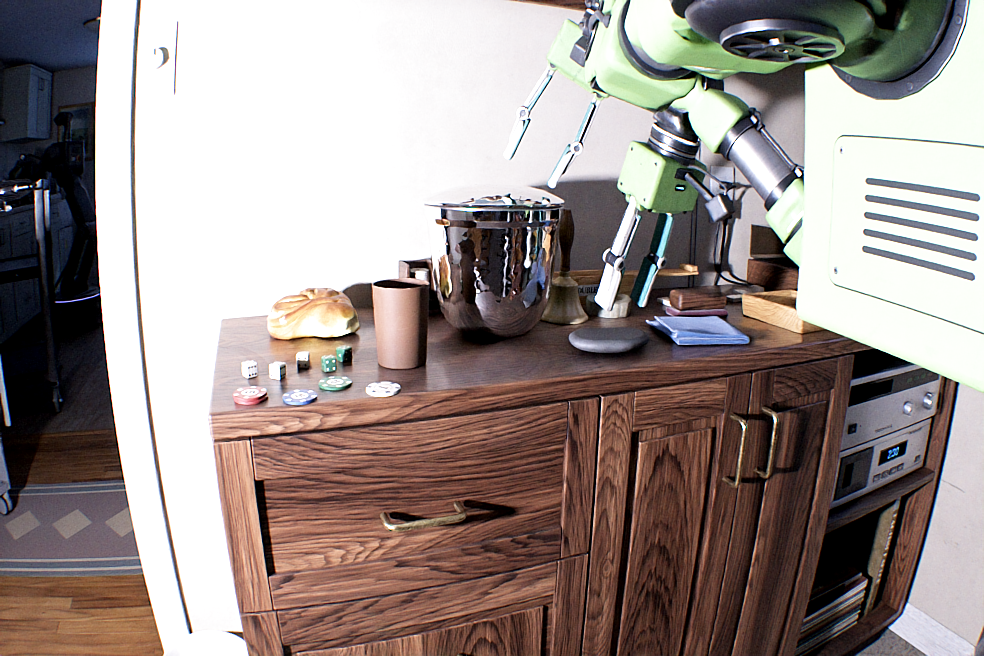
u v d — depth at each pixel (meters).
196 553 1.108
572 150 0.883
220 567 1.131
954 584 1.240
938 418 1.264
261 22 0.980
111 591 1.541
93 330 4.292
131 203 0.953
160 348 1.021
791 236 0.664
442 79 1.118
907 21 0.219
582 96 1.224
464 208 0.858
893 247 0.279
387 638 0.777
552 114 1.208
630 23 0.363
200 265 1.024
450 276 0.902
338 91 1.055
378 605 0.755
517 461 0.795
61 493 2.006
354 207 1.107
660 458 0.874
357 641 0.762
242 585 0.685
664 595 0.937
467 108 1.146
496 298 0.890
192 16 0.931
